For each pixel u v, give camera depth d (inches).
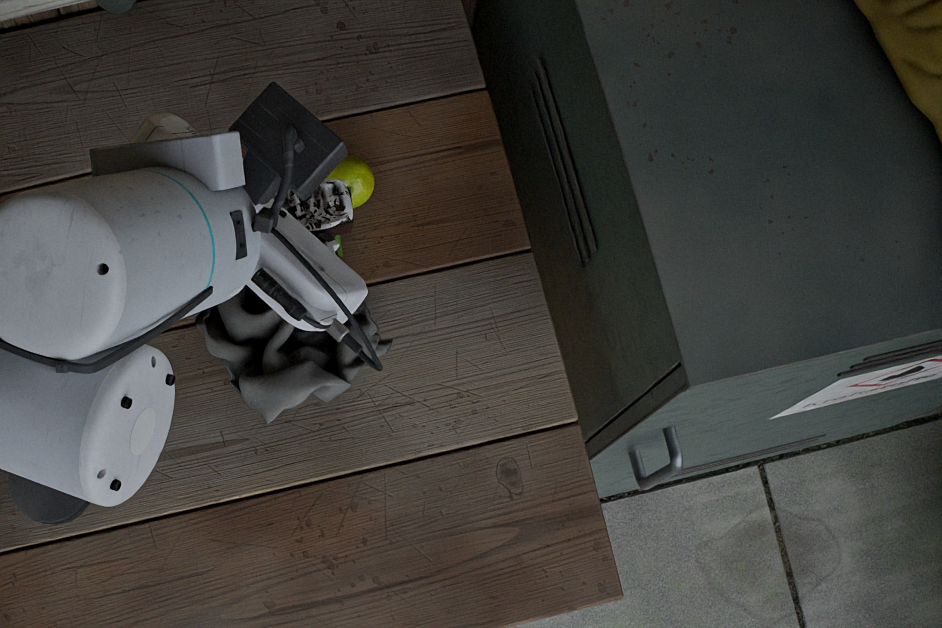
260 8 47.63
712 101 40.14
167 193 31.72
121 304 29.06
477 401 45.33
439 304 45.87
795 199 39.65
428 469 44.96
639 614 77.38
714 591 77.60
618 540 78.07
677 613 77.39
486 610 44.21
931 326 39.03
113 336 29.70
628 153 39.84
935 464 78.89
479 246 46.21
